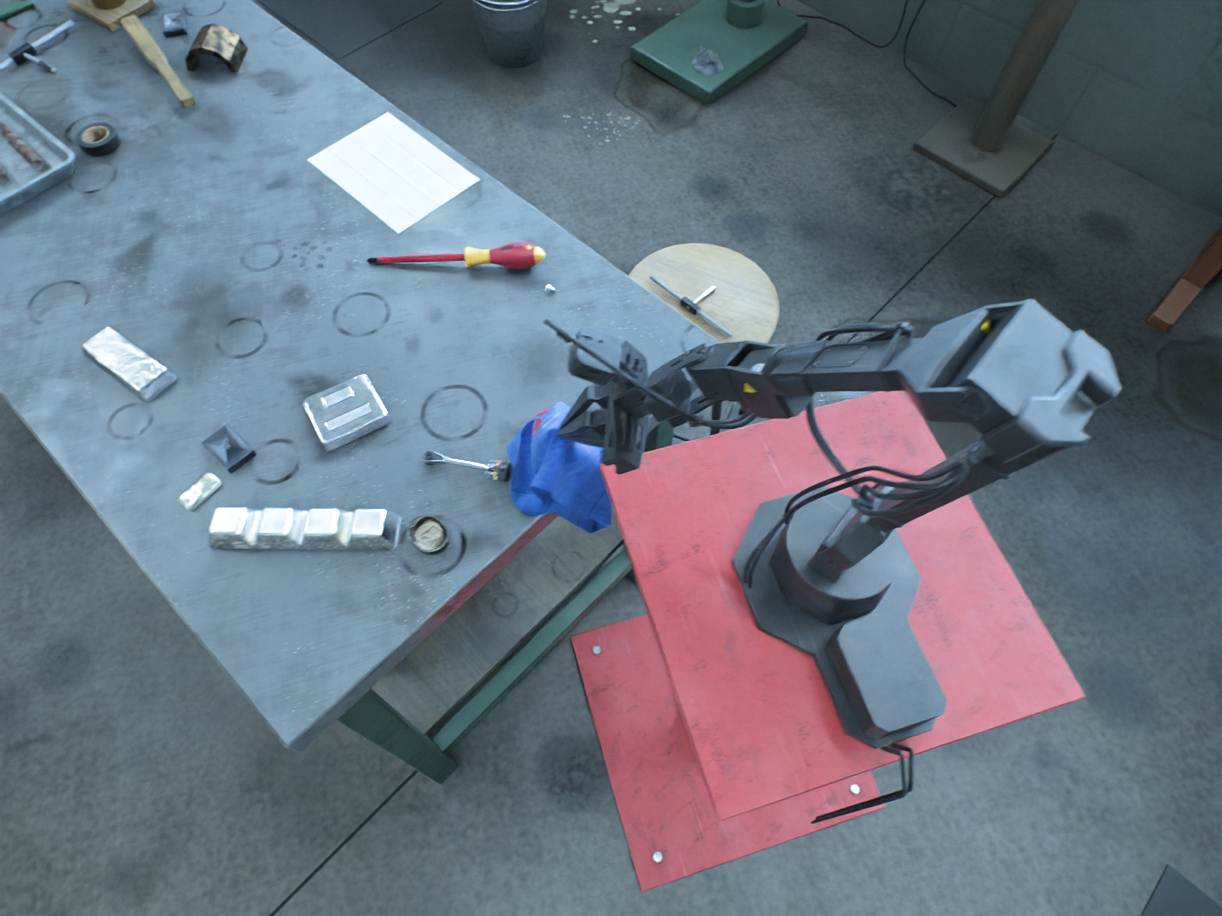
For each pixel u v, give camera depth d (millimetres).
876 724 778
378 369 1075
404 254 1179
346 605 910
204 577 925
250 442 1016
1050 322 530
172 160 1273
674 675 852
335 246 1186
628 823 1604
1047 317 531
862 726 811
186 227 1201
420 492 983
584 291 1148
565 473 954
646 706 1719
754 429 1008
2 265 1158
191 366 1074
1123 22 2341
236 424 1029
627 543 928
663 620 882
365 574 929
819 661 853
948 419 531
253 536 938
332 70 1392
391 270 1163
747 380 714
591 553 1694
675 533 935
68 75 1375
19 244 1179
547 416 966
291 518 934
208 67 1391
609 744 1679
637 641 1789
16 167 1257
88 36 1430
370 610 907
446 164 1275
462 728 1533
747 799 792
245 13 1471
